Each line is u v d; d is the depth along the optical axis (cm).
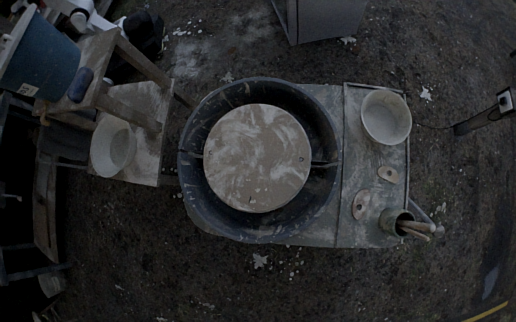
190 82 127.9
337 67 117.5
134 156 79.7
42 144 57.1
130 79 136.2
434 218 98.3
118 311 113.9
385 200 65.1
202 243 113.6
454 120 103.7
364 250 102.5
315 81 117.9
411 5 117.5
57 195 135.1
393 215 55.1
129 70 128.0
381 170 65.7
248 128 60.7
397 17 117.4
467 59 106.3
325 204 55.6
